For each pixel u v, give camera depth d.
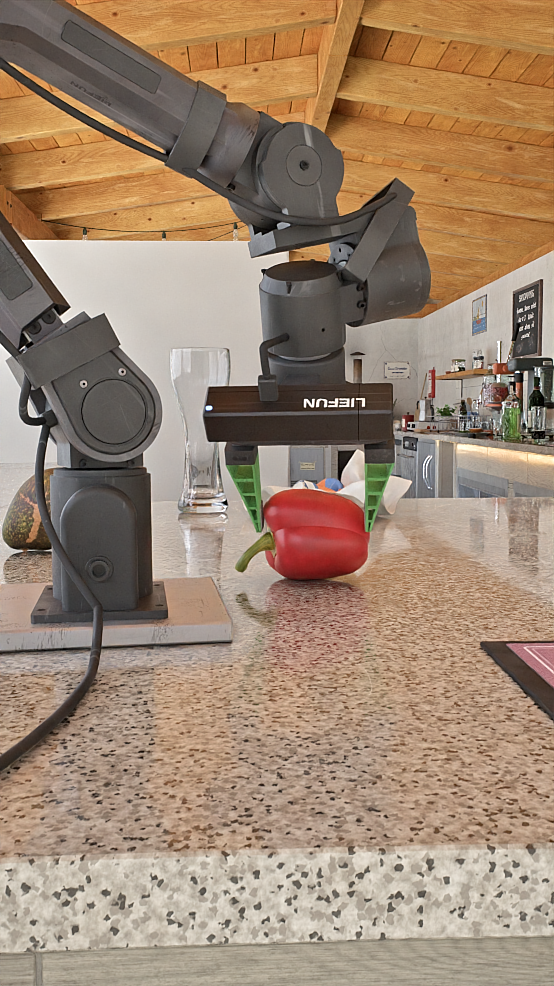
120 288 2.949
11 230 0.567
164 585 0.677
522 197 5.959
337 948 0.615
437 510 1.299
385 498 1.251
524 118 4.328
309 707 0.437
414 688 0.466
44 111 4.236
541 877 0.300
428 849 0.298
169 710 0.434
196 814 0.322
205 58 4.118
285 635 0.578
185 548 0.952
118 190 5.851
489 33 3.501
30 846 0.300
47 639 0.544
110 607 0.569
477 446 4.684
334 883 0.297
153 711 0.433
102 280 2.944
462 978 0.620
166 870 0.295
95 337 0.564
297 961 0.615
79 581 0.541
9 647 0.541
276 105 4.902
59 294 0.581
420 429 7.499
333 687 0.468
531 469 3.832
